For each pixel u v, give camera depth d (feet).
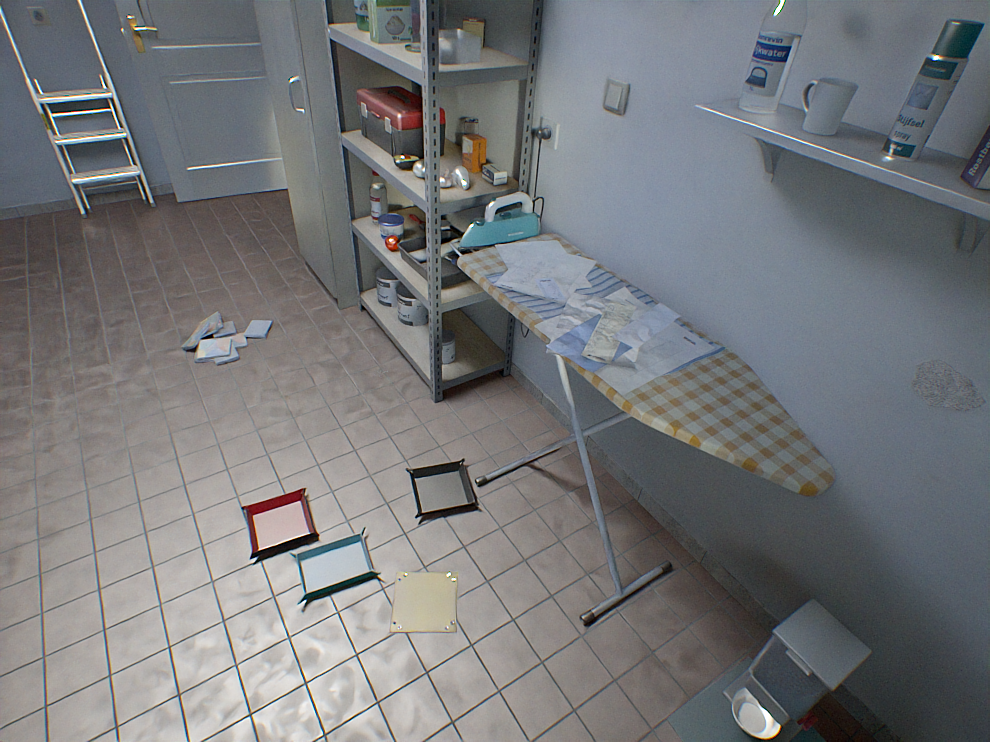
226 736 4.843
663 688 5.316
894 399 4.031
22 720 4.861
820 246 4.136
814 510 4.889
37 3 10.393
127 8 10.556
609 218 5.894
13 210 11.876
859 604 4.803
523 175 6.743
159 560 6.070
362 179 8.771
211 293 10.099
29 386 8.037
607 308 4.975
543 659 5.467
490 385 8.539
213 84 11.864
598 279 5.387
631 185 5.496
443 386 8.079
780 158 4.182
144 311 9.576
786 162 4.154
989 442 3.617
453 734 4.938
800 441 3.841
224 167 12.869
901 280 3.754
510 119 6.792
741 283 4.797
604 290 5.237
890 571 4.469
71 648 5.334
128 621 5.554
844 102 3.336
